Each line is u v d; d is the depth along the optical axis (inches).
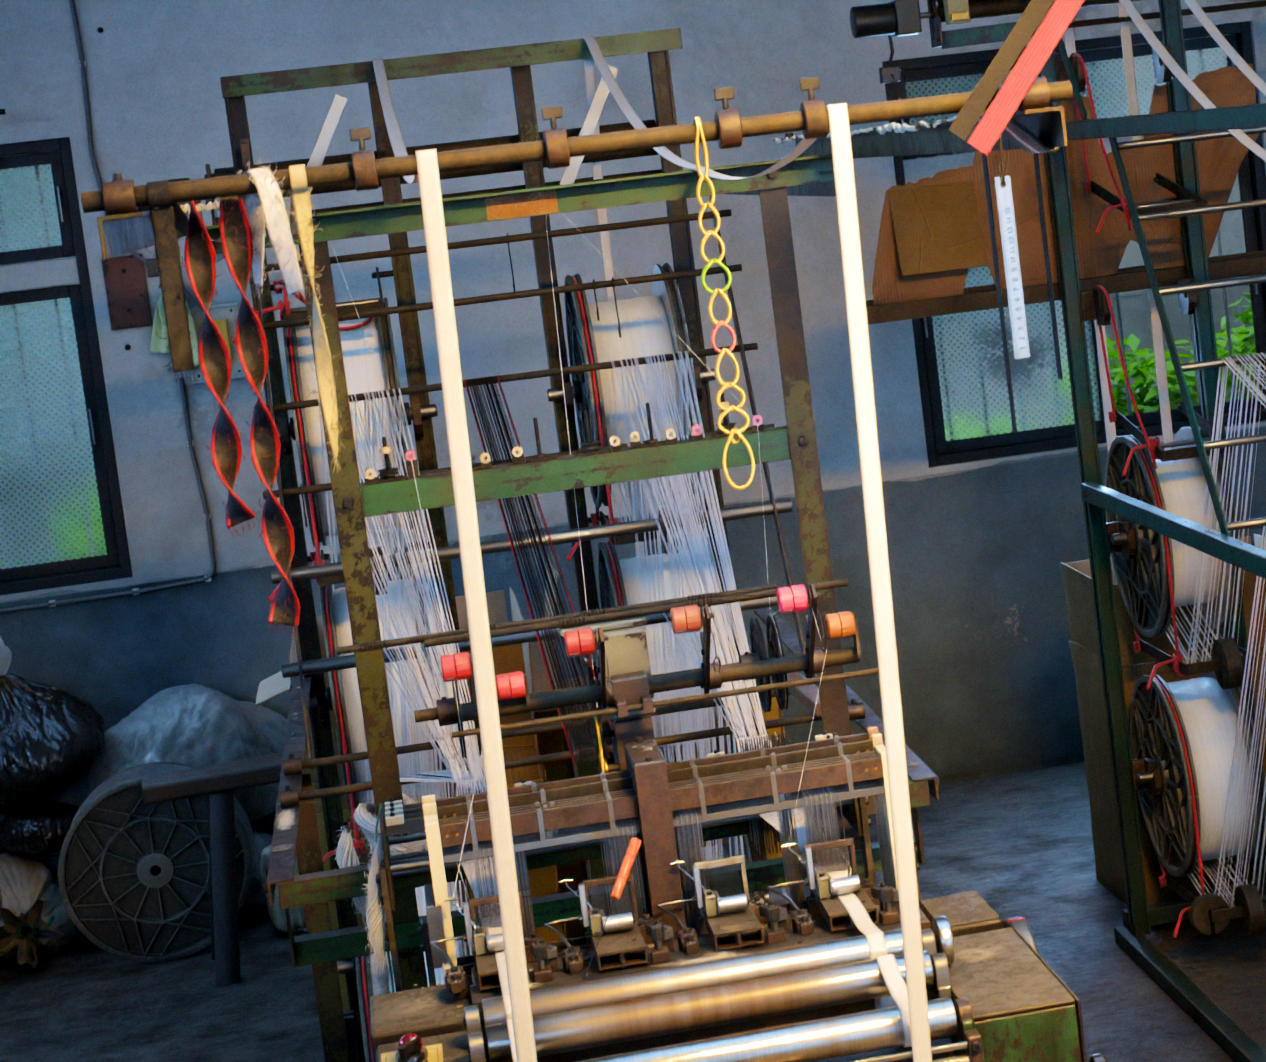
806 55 318.11
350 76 211.47
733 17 316.19
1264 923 240.08
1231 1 327.22
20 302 305.91
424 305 197.85
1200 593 236.64
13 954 293.58
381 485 157.22
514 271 313.63
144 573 308.35
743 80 316.95
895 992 118.94
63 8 302.24
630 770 135.80
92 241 304.64
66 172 304.33
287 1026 261.90
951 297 249.11
